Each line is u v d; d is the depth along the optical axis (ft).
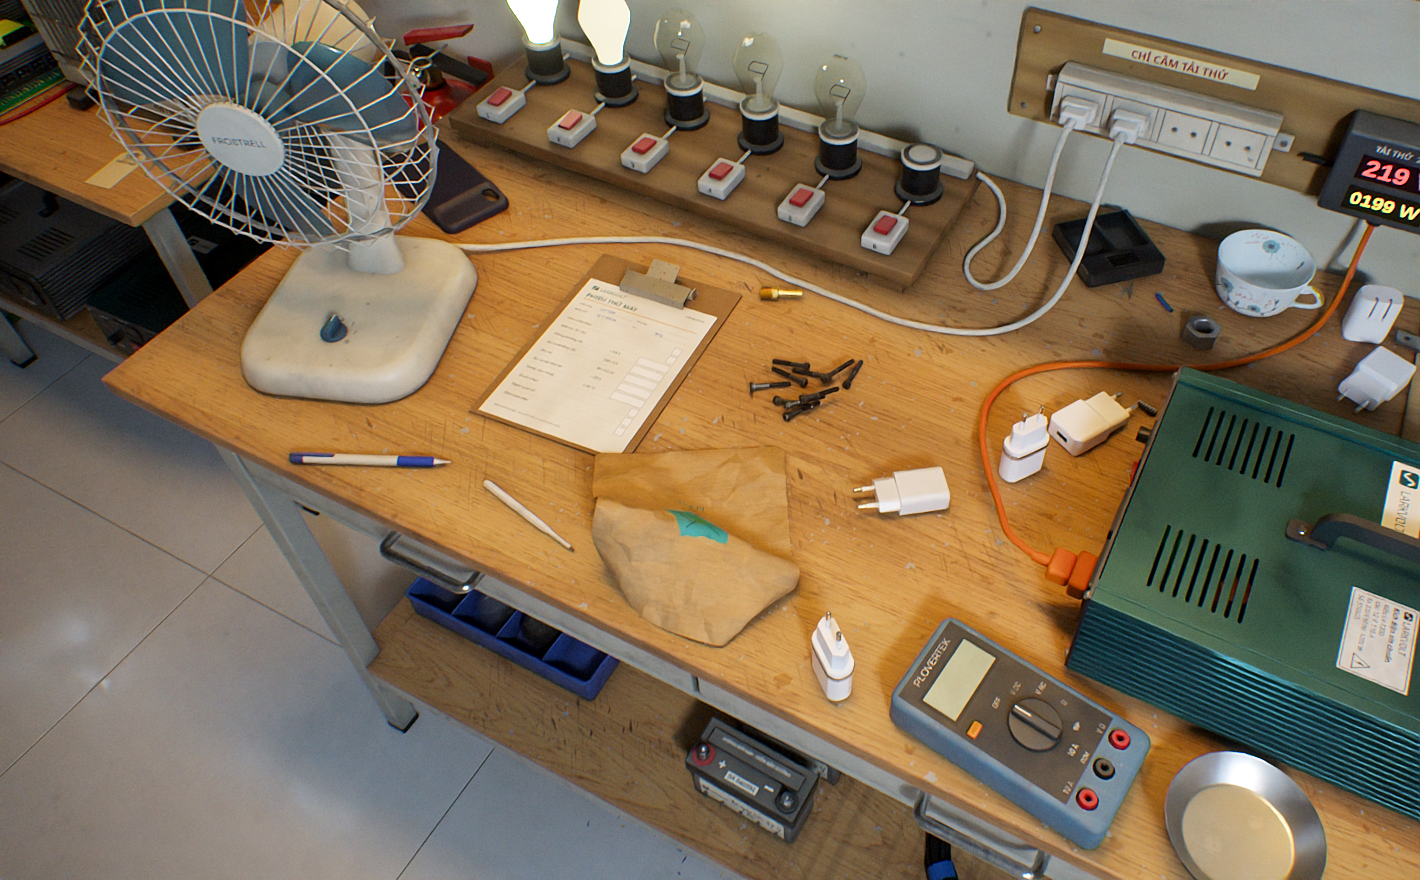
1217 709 2.601
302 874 4.913
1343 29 3.282
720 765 4.280
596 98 4.322
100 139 4.757
